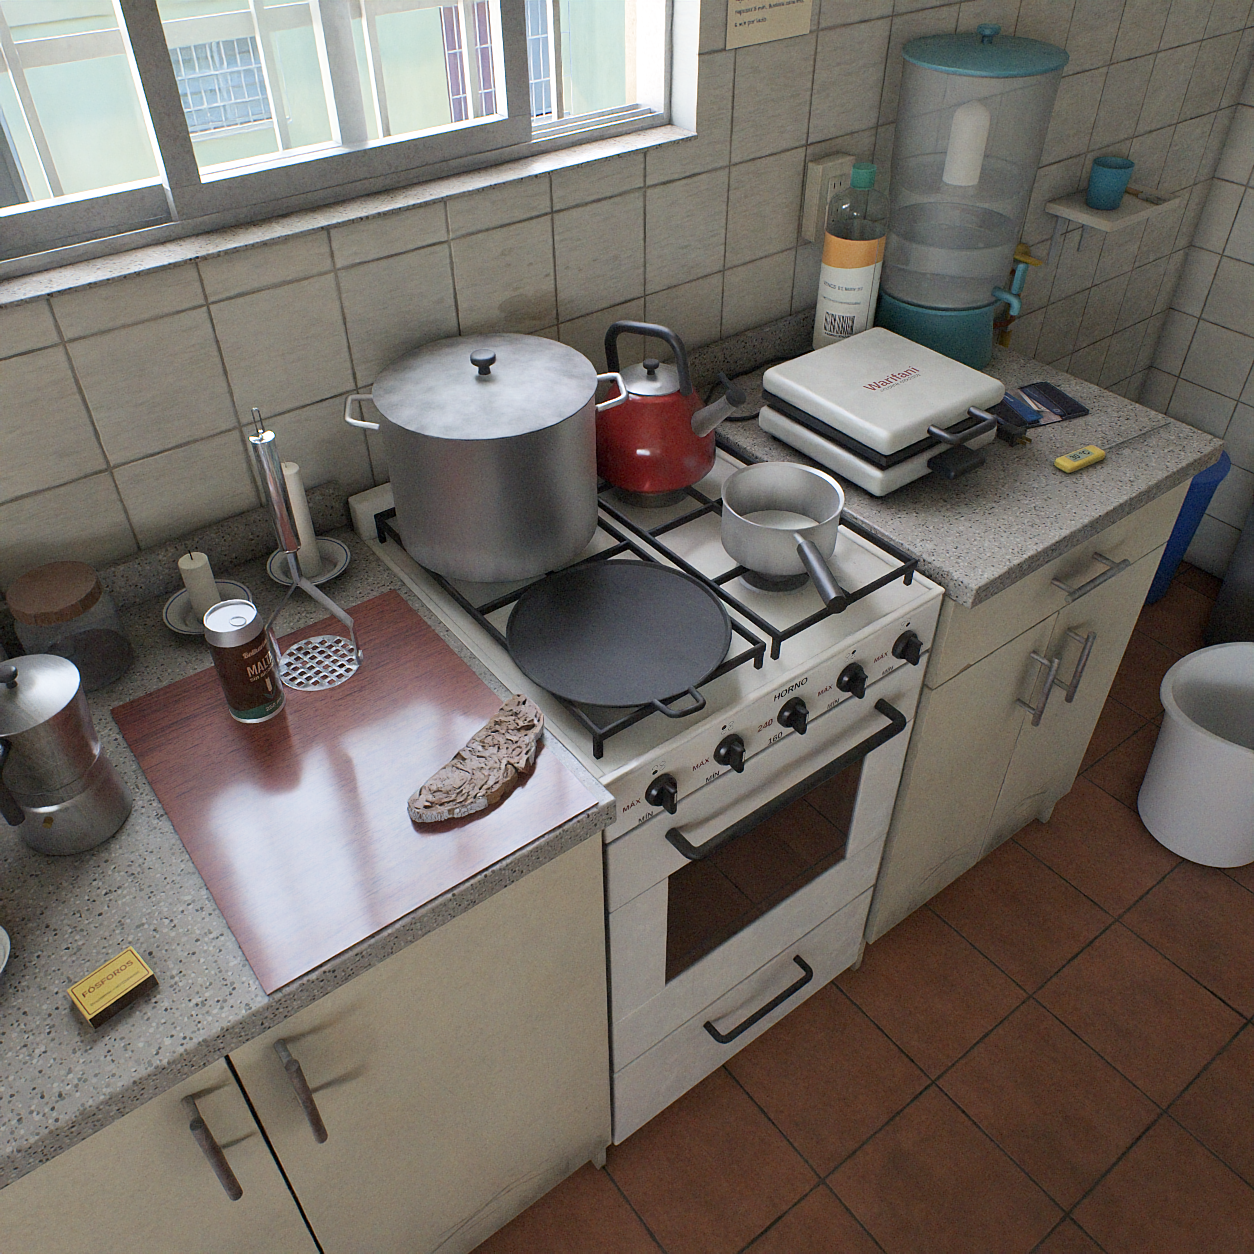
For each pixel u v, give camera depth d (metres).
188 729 1.111
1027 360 1.735
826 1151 1.640
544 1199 1.591
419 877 0.966
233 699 1.098
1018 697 1.626
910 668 1.366
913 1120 1.675
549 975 1.187
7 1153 0.786
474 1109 1.242
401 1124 1.158
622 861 1.174
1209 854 2.010
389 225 1.240
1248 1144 1.642
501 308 1.393
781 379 1.472
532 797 1.037
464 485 1.179
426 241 1.279
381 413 1.182
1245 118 2.253
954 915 1.961
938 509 1.412
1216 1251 1.529
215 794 1.043
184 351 1.171
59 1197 0.880
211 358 1.193
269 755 1.082
